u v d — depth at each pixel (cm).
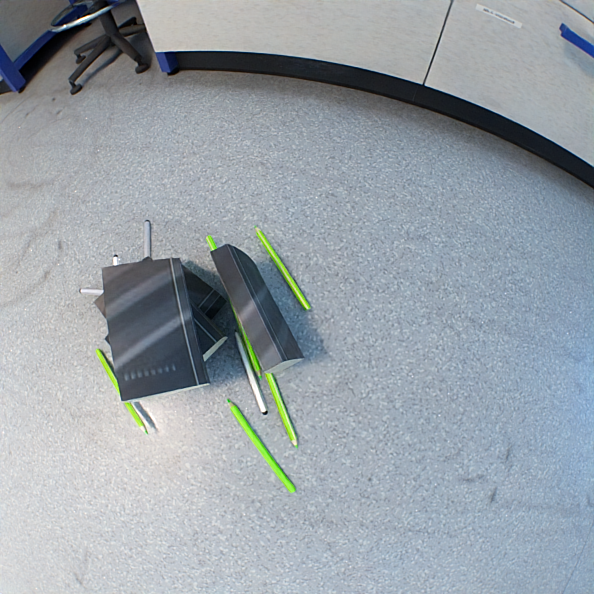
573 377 47.1
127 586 37.9
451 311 51.4
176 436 46.5
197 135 62.7
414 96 62.6
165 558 40.3
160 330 38.1
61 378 48.9
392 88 62.6
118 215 57.6
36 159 64.3
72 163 62.6
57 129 67.1
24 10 55.4
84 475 44.1
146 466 45.0
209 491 44.1
